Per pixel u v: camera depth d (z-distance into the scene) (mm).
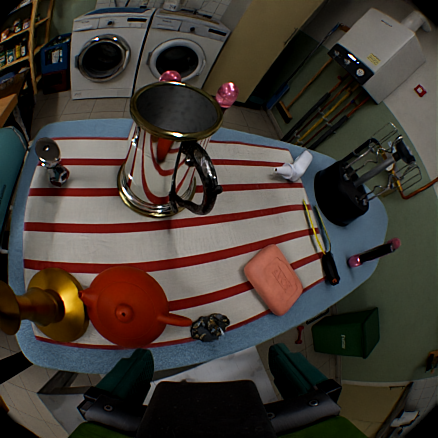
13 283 123
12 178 158
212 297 227
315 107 1416
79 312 146
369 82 728
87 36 673
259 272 233
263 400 314
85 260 183
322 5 860
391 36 364
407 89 615
